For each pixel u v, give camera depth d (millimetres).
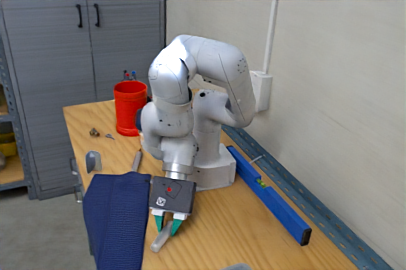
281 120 1145
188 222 935
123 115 1250
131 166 1134
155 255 838
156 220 887
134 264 805
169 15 1897
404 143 760
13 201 2129
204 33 1549
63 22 1733
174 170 876
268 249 870
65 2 1696
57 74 1835
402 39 725
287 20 1037
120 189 1023
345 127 903
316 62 958
